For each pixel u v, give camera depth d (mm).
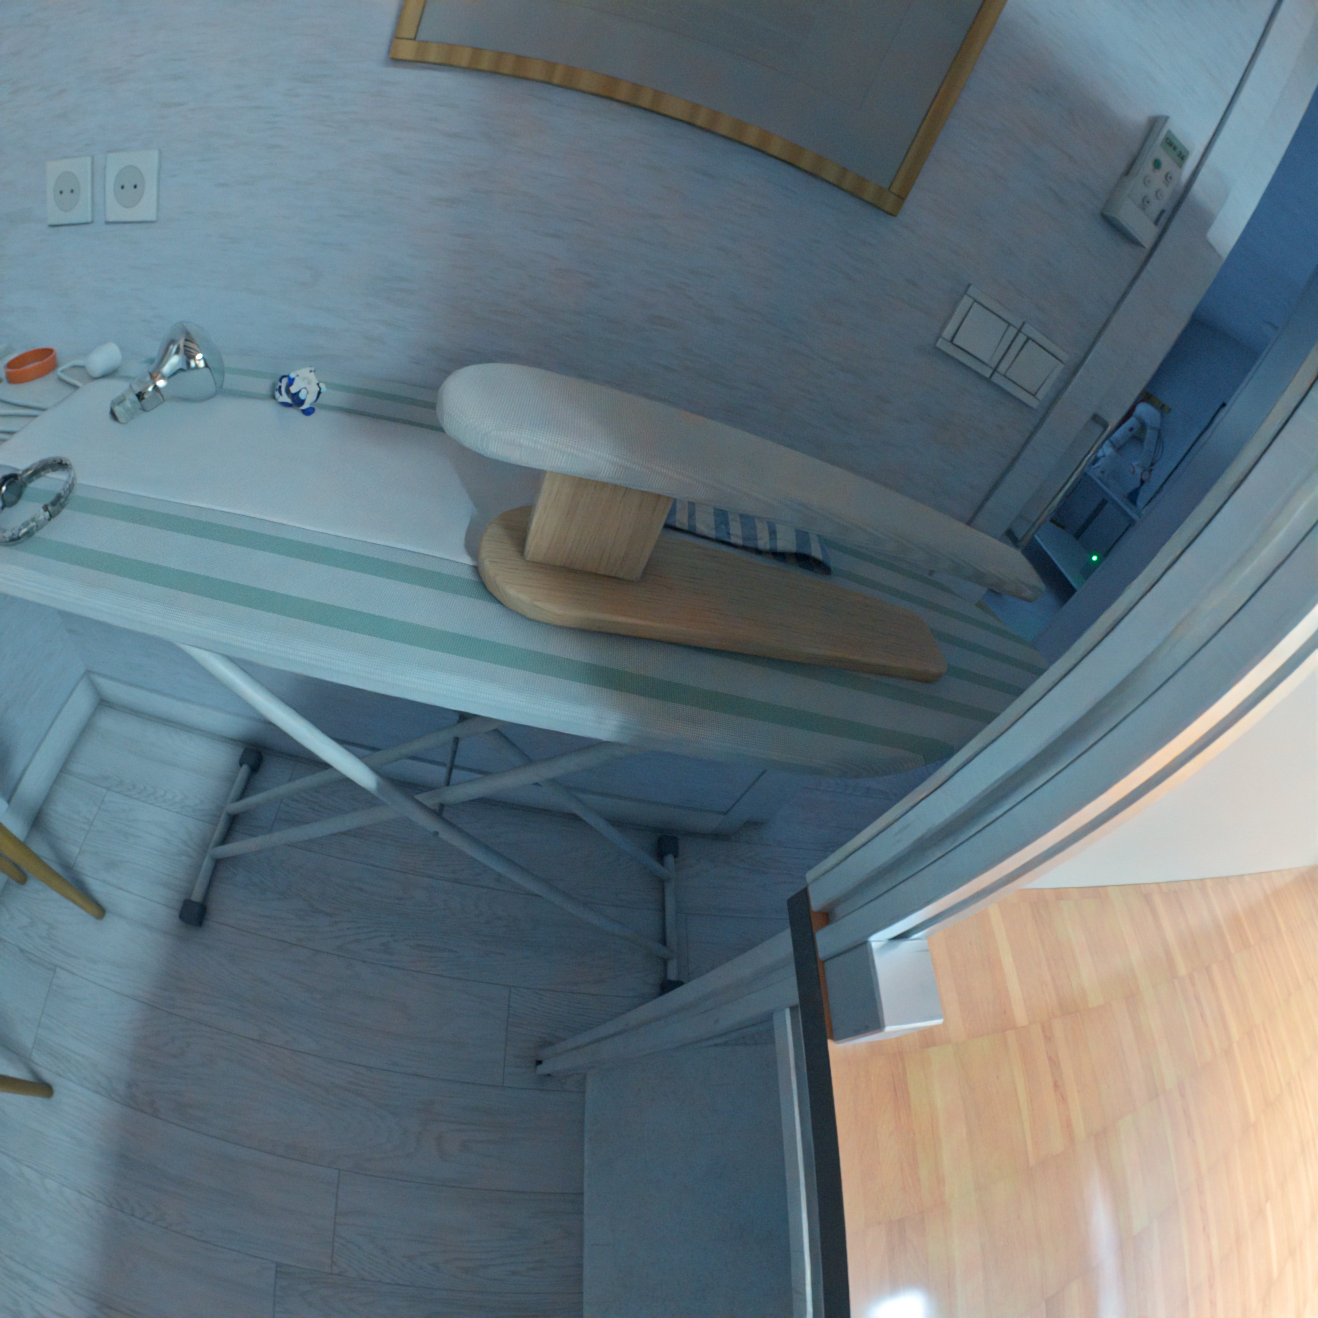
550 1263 620
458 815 1146
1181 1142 196
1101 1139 195
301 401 401
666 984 1021
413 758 1094
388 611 318
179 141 309
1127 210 354
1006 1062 221
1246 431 943
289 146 349
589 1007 969
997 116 334
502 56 309
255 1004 748
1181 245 374
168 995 684
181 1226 437
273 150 348
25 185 267
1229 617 104
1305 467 77
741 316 522
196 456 344
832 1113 190
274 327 491
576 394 312
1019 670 551
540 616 348
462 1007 892
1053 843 152
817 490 335
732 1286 514
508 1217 660
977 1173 176
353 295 480
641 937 970
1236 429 974
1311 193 768
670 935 1098
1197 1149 192
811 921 252
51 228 321
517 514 393
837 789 1559
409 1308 494
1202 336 3074
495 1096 802
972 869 169
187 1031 662
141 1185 449
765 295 504
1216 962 319
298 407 407
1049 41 259
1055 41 256
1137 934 312
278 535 326
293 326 494
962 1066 215
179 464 332
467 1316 513
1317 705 176
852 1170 171
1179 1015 269
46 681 762
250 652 278
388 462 412
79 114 238
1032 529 698
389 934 932
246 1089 647
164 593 264
